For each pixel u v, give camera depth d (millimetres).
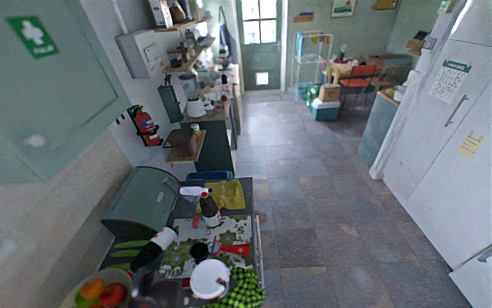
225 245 888
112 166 982
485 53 1167
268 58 4345
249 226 956
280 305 1430
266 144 3027
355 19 3746
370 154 2431
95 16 964
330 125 3353
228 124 2497
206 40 2592
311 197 2179
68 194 743
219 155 2216
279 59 4361
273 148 2935
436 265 1572
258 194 2259
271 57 4334
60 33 570
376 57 3596
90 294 649
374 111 2281
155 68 1298
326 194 2199
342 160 2630
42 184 656
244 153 2883
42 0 527
